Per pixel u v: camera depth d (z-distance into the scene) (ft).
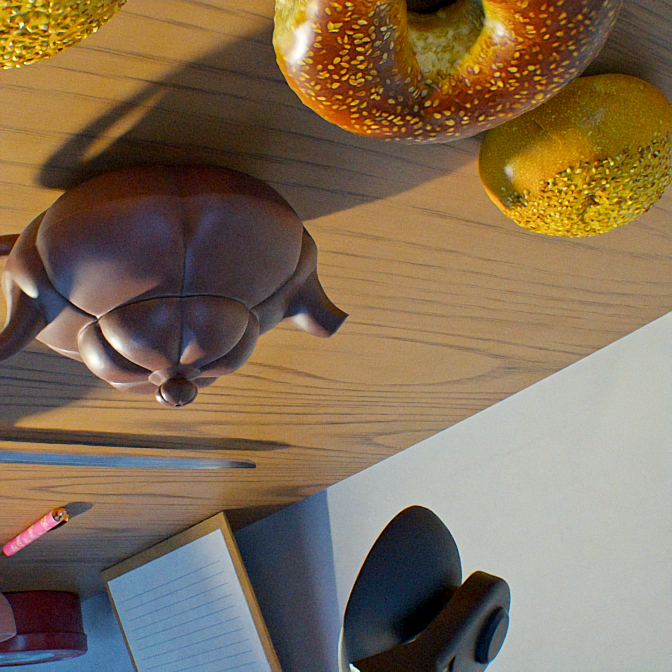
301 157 1.173
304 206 1.279
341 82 0.894
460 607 0.633
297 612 2.814
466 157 1.223
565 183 1.089
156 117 1.058
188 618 2.901
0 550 2.809
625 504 1.956
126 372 1.125
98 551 2.987
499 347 1.868
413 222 1.361
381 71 0.890
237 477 2.425
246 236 1.066
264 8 0.924
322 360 1.788
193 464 2.153
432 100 0.936
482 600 0.640
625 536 1.947
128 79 0.992
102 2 0.729
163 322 1.077
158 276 1.058
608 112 1.047
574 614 2.029
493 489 2.261
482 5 0.869
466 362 1.916
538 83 0.912
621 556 1.949
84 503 2.449
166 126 1.076
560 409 2.123
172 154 1.128
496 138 1.113
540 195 1.111
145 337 1.080
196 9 0.911
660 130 1.070
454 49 0.913
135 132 1.078
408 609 0.649
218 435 2.097
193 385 1.135
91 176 1.143
